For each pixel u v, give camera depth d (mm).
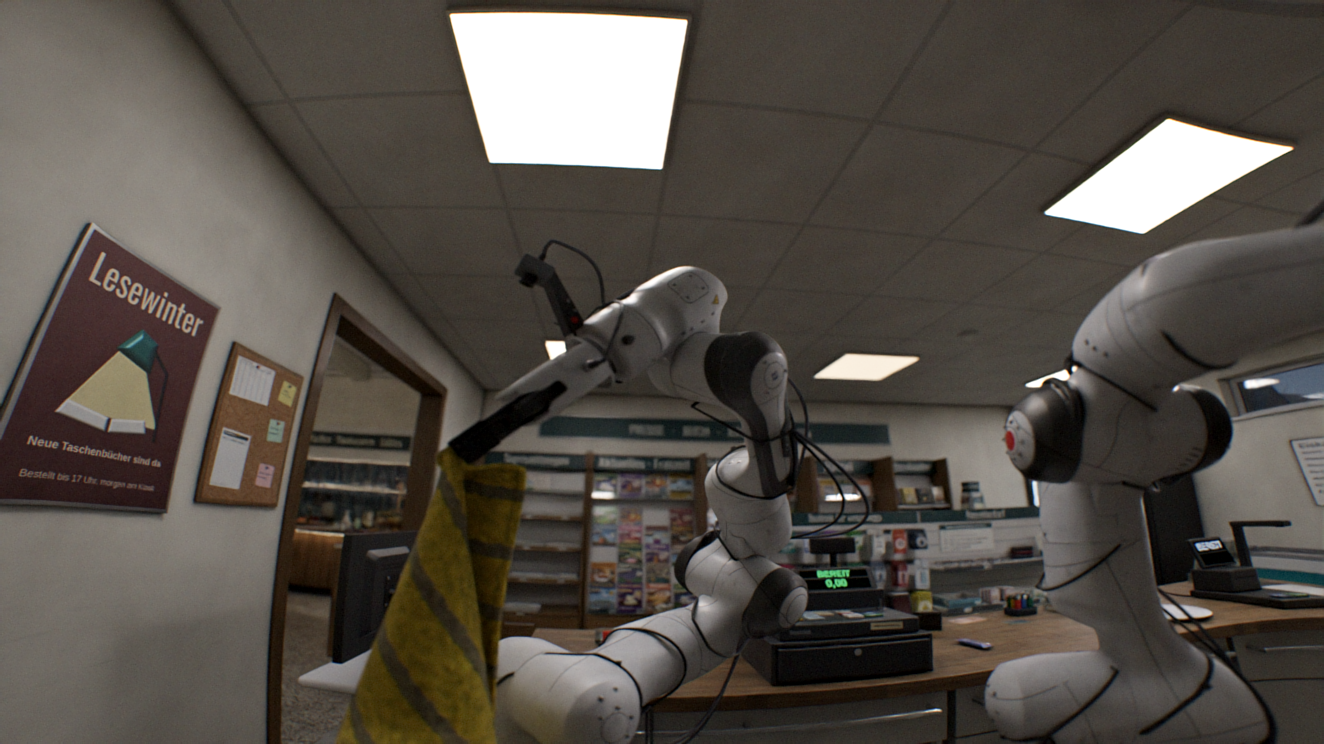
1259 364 3058
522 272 512
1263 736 322
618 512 4471
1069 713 370
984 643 1171
